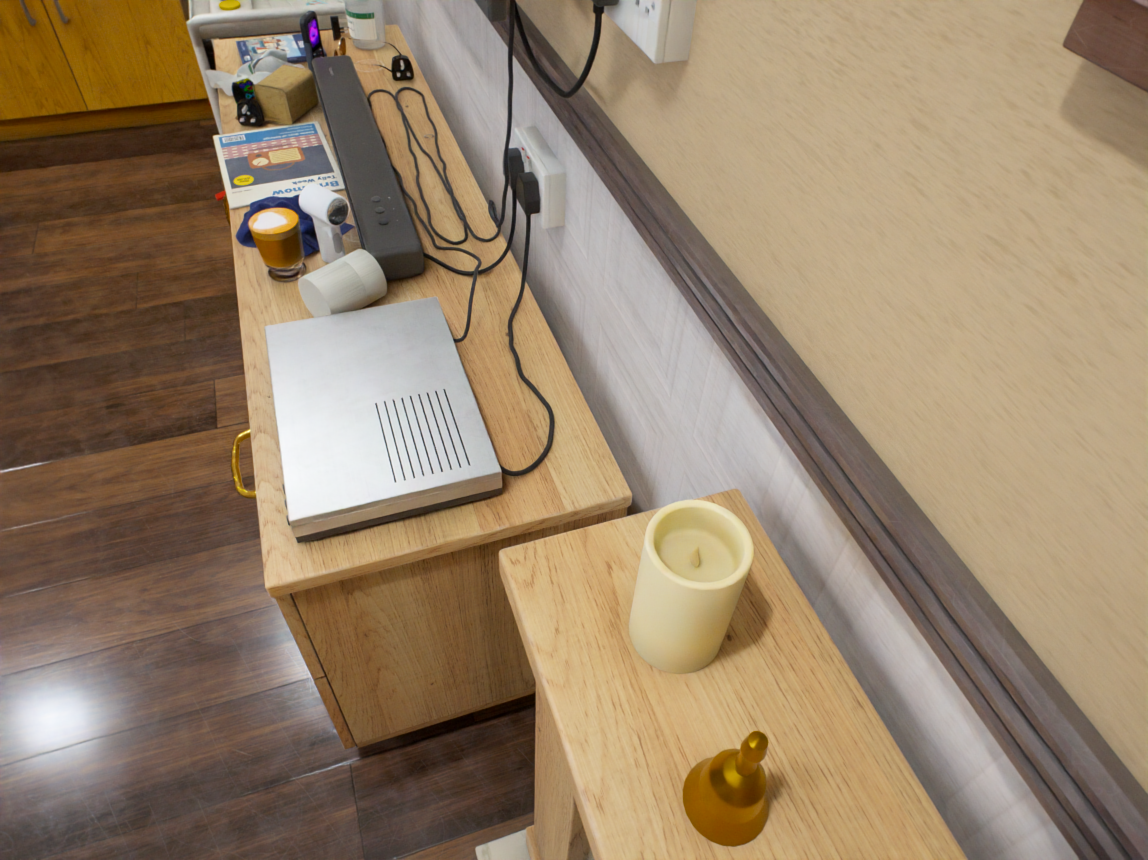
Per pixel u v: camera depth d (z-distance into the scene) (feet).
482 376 3.712
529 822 4.276
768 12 1.875
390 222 4.193
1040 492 1.414
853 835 1.732
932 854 1.712
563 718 1.886
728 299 2.248
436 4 5.555
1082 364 1.276
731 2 2.015
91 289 7.255
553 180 3.606
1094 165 1.183
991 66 1.317
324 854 4.129
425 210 4.669
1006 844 1.710
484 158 5.162
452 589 3.381
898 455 1.773
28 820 4.182
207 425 6.161
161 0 8.397
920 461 1.707
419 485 3.034
